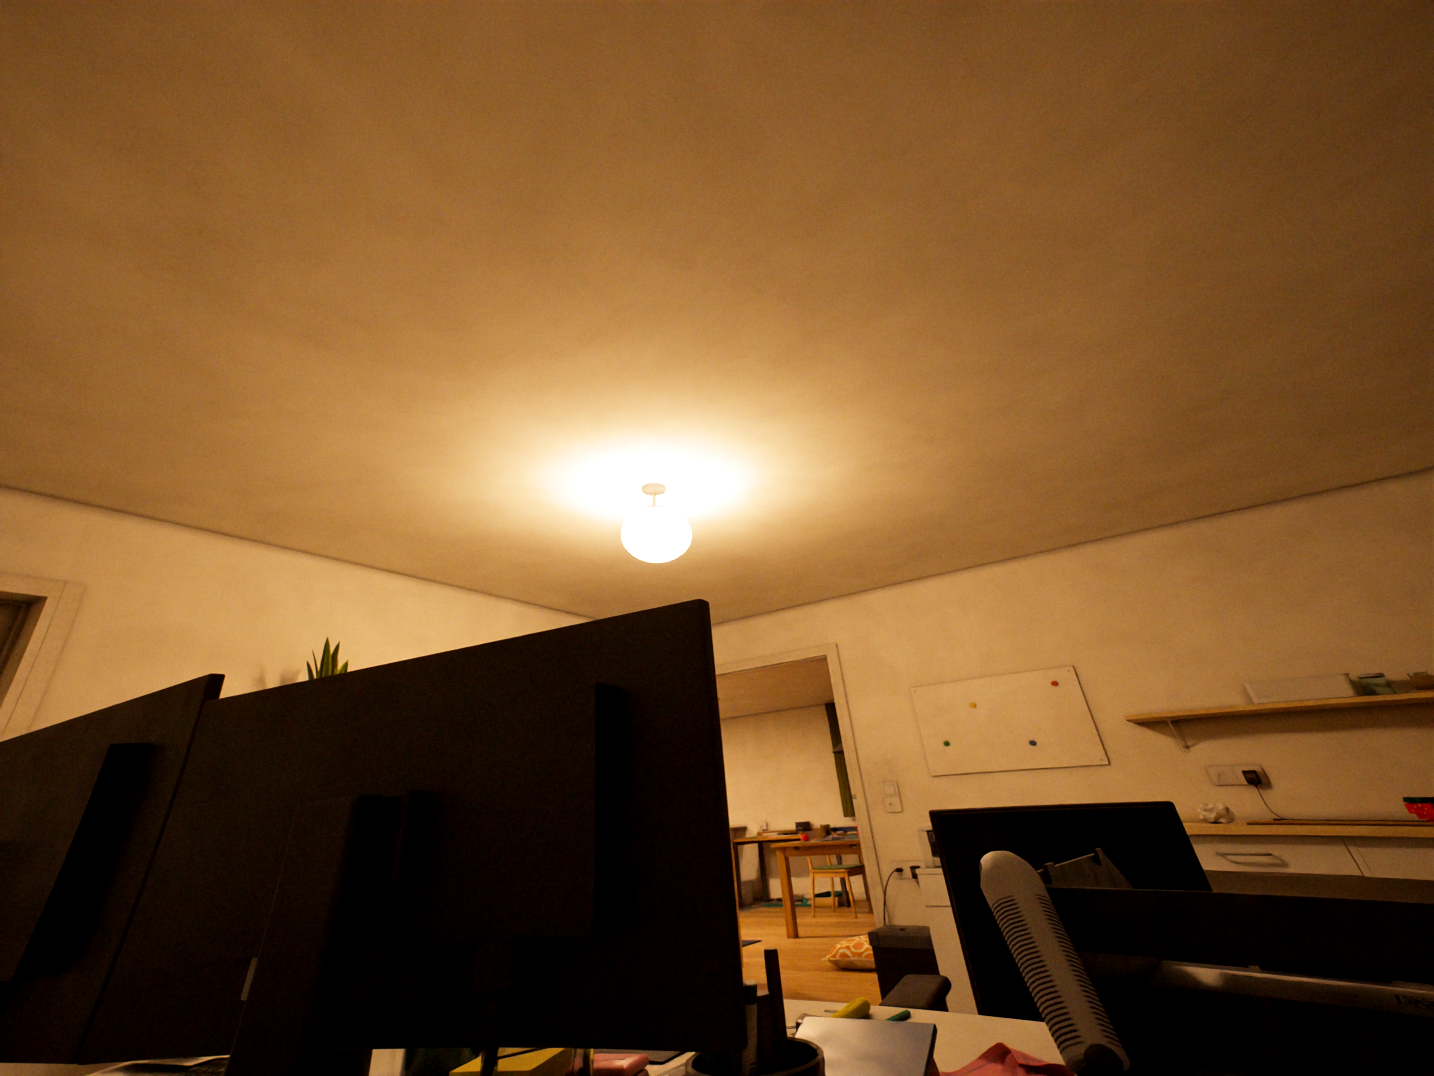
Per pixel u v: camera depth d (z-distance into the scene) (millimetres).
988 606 3954
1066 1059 493
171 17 1259
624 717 543
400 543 3188
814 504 3081
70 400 2134
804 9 1269
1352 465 3139
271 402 2163
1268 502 3457
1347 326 2216
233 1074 493
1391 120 1599
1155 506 3396
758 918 6974
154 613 2738
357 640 3270
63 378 2045
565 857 492
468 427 2331
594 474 2683
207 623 2850
